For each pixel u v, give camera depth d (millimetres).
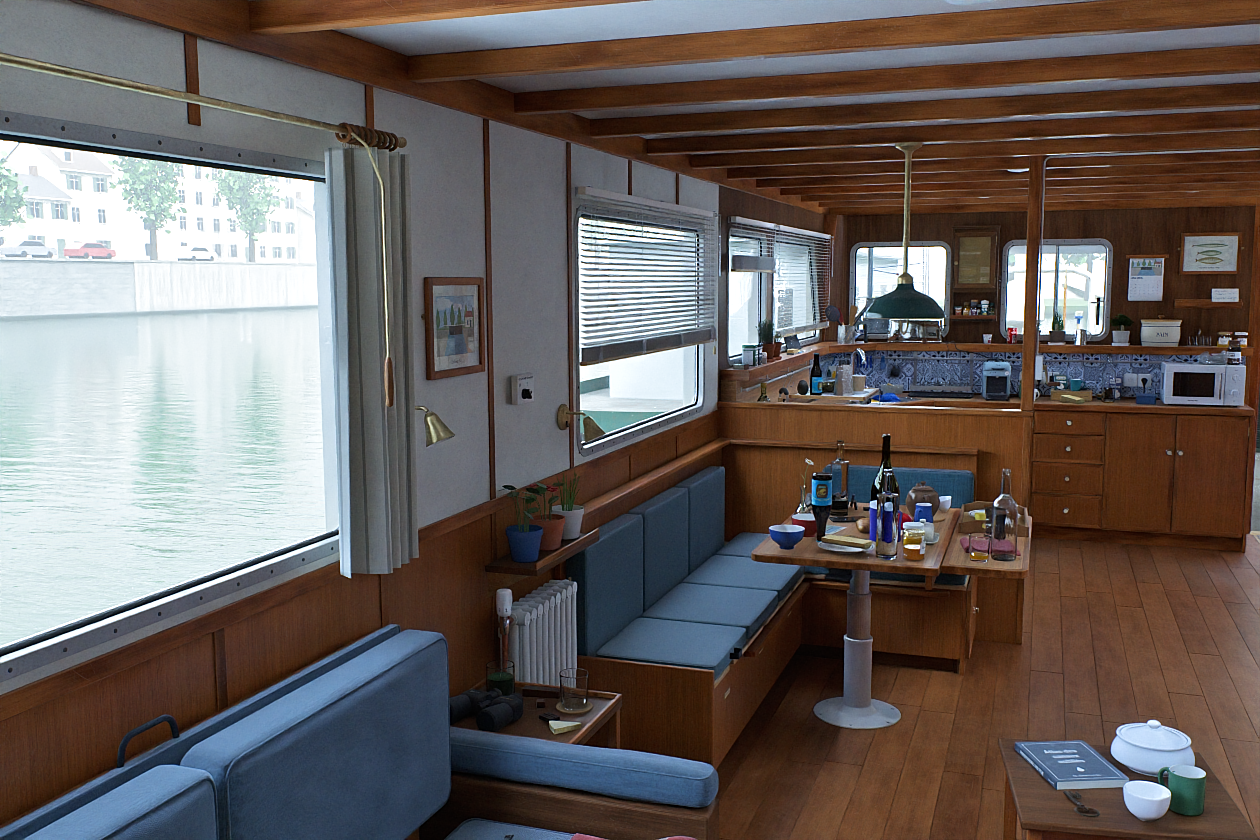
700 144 4566
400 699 2543
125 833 1812
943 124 4252
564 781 2755
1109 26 2361
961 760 4174
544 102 3451
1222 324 7739
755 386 6075
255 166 2391
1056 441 7588
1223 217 7665
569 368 4008
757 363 6153
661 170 4885
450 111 3159
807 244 7890
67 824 1797
